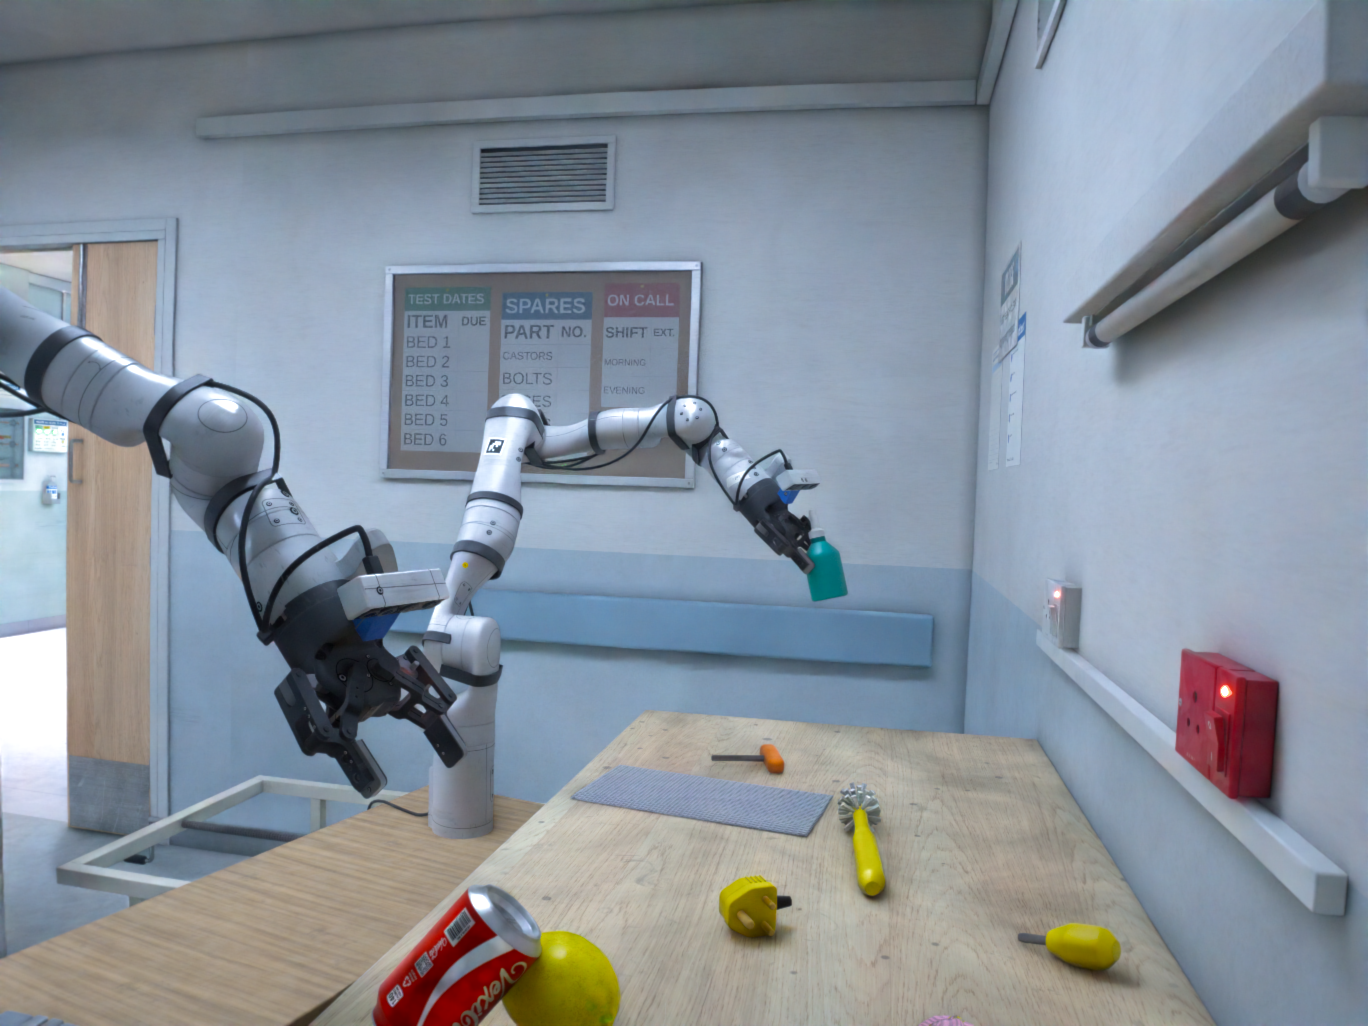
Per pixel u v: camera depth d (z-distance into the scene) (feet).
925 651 8.927
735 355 9.330
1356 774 1.730
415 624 9.881
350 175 10.039
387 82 9.932
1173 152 3.034
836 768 4.475
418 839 4.737
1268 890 2.085
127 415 2.516
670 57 9.363
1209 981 2.402
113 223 10.565
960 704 9.027
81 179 10.679
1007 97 7.457
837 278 9.126
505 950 2.019
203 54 10.337
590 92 9.525
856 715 9.213
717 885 3.109
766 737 4.996
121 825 10.826
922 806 3.962
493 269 9.693
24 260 21.614
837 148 9.088
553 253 9.644
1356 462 1.788
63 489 24.442
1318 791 1.878
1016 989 2.485
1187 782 2.500
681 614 9.352
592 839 3.476
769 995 2.430
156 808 10.678
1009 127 7.289
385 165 9.961
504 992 2.063
